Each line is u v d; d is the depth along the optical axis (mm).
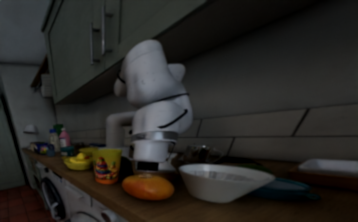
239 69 415
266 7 300
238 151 459
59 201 820
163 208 240
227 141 476
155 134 236
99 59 545
